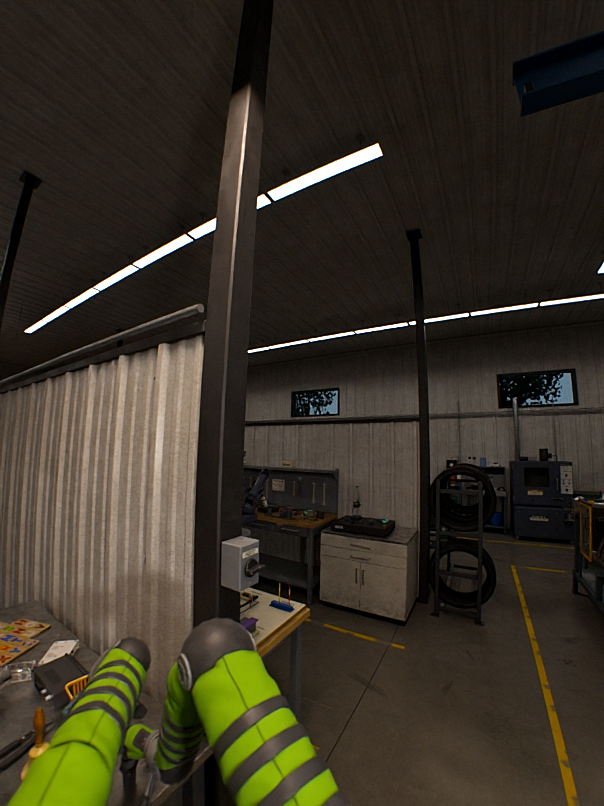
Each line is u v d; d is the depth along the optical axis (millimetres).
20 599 1549
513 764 1352
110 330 7315
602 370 5790
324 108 2292
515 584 3614
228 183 963
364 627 2802
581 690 1805
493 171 2756
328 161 2596
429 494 3250
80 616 1170
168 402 1006
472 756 1425
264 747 274
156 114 2312
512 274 4562
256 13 1048
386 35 1751
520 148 2490
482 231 3669
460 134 2417
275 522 3542
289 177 3021
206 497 842
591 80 909
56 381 1528
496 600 3232
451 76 1972
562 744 1427
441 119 2316
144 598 974
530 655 2241
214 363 884
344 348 8558
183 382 977
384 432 3730
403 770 1375
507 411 6615
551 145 2413
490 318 6187
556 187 2859
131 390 1121
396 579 2849
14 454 1781
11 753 617
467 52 1798
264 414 10150
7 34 1612
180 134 2511
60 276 4796
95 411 1268
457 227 3639
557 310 5622
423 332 3603
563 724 1558
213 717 306
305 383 9464
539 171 2696
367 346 8344
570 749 1389
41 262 4374
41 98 2059
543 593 3313
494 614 2934
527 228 3524
